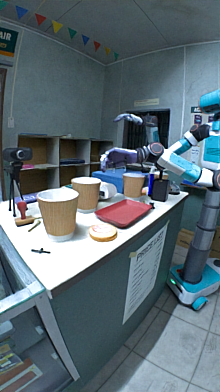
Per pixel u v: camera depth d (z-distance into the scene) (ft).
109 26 4.518
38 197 1.084
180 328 2.767
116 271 1.350
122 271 1.447
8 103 4.591
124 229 1.466
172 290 3.706
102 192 2.080
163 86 6.126
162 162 2.080
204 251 3.132
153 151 2.001
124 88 7.305
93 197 1.705
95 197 1.730
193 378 1.631
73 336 1.011
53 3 3.057
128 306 1.838
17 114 4.993
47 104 5.869
